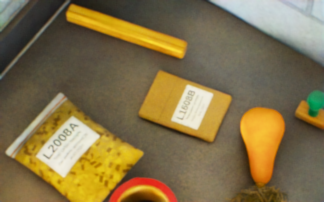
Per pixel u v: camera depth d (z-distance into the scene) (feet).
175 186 4.369
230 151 4.458
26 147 4.352
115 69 4.639
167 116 4.490
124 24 4.671
